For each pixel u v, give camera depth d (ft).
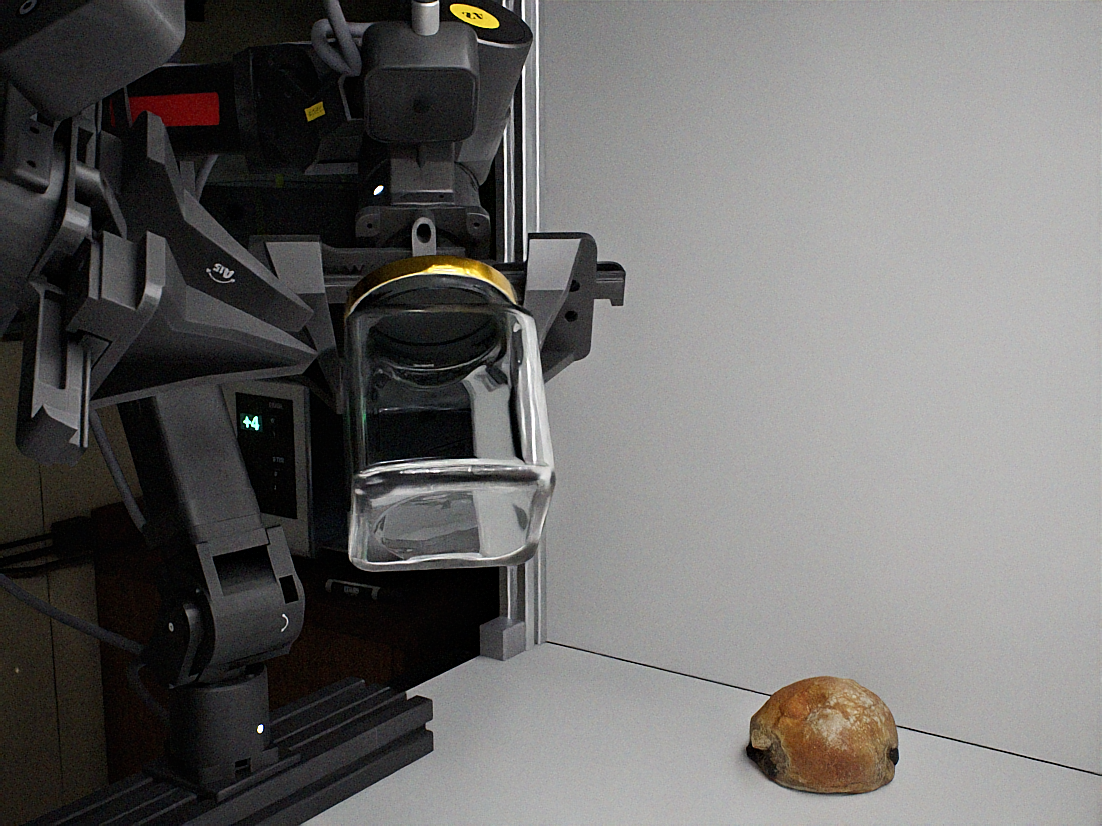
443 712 3.618
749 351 3.598
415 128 1.992
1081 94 3.056
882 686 3.538
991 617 3.352
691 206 3.625
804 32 3.383
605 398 3.865
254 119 2.425
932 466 3.375
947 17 3.189
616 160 3.728
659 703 3.672
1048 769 3.295
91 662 7.129
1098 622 3.213
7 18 1.257
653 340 3.751
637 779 3.247
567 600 4.046
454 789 3.200
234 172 7.567
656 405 3.778
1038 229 3.151
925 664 3.464
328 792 3.093
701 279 3.642
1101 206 3.069
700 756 3.365
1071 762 3.299
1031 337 3.197
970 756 3.363
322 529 6.671
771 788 3.203
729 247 3.584
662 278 3.706
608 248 3.784
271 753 2.973
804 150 3.430
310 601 6.275
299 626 2.903
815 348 3.496
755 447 3.632
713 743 3.435
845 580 3.549
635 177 3.704
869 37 3.297
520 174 3.785
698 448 3.726
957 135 3.218
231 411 6.770
